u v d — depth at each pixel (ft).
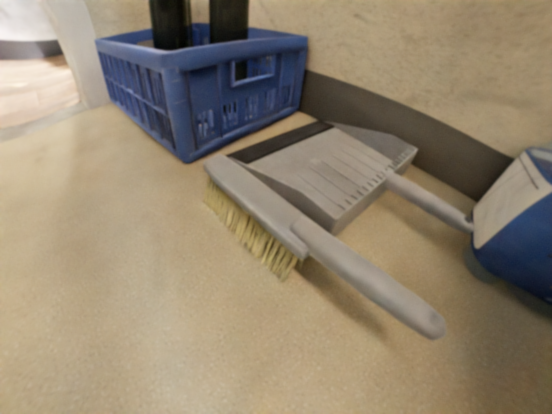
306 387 0.498
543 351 0.559
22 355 0.469
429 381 0.496
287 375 0.521
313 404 0.466
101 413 0.410
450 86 0.944
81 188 0.957
